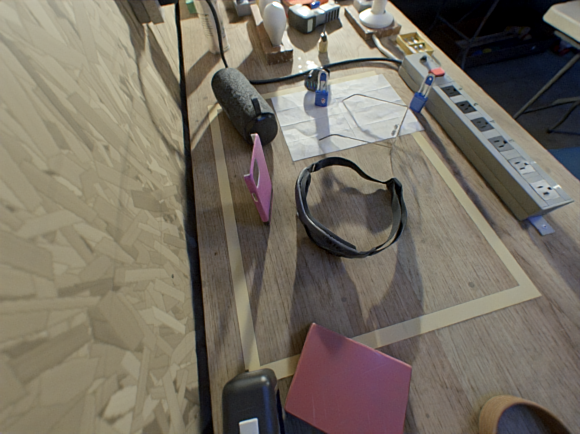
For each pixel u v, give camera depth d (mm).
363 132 478
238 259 364
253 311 328
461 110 437
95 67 257
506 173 373
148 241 273
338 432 241
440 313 316
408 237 369
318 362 271
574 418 260
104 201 217
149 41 456
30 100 168
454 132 449
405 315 317
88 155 212
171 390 244
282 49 584
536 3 2442
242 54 635
